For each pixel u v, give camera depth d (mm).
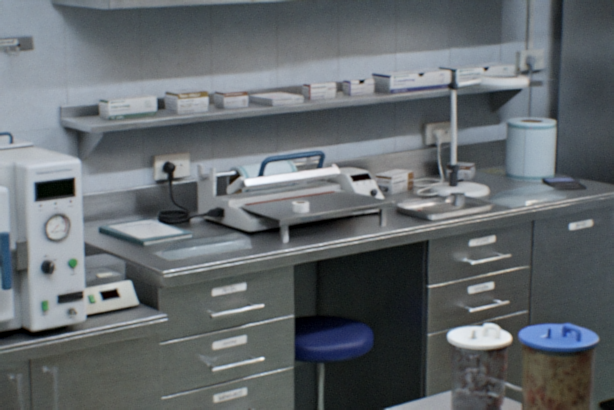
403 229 4100
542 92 5220
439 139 4878
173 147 4281
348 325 4318
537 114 5224
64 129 4046
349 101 4423
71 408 3494
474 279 4354
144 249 3854
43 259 3343
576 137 5118
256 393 3907
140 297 3731
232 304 3805
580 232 4618
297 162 4367
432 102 4894
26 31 3922
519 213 4383
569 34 5083
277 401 3958
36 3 3926
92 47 4056
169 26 4200
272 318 3911
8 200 3287
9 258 3253
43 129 4006
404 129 4837
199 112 4144
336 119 4648
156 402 3647
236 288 3803
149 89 4195
